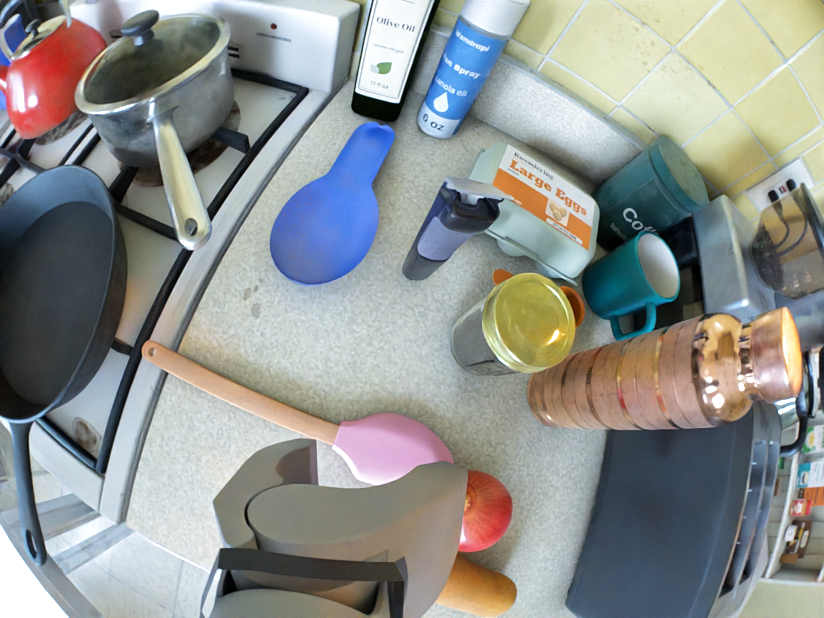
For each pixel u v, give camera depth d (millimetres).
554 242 308
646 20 217
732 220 259
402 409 290
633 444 281
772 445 195
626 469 275
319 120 354
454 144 395
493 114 406
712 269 276
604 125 353
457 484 149
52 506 204
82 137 271
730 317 149
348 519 106
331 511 110
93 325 214
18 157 226
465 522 205
